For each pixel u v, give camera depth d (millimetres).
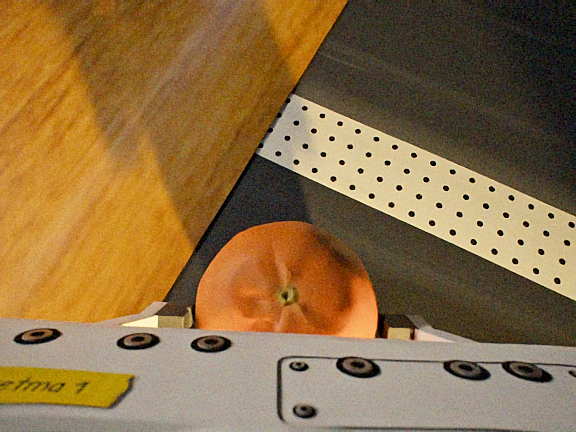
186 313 126
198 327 127
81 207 176
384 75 207
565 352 84
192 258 170
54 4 219
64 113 194
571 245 176
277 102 199
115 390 60
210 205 178
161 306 132
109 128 191
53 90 199
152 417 55
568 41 218
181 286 166
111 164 184
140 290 164
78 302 162
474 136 195
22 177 181
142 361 71
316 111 199
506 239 176
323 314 113
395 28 219
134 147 188
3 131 189
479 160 191
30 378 62
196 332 86
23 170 182
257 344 81
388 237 176
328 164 188
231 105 198
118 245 171
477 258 173
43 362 68
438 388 67
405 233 176
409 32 218
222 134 192
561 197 185
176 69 205
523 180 187
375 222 178
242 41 212
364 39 216
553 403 64
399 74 208
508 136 196
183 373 68
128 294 163
